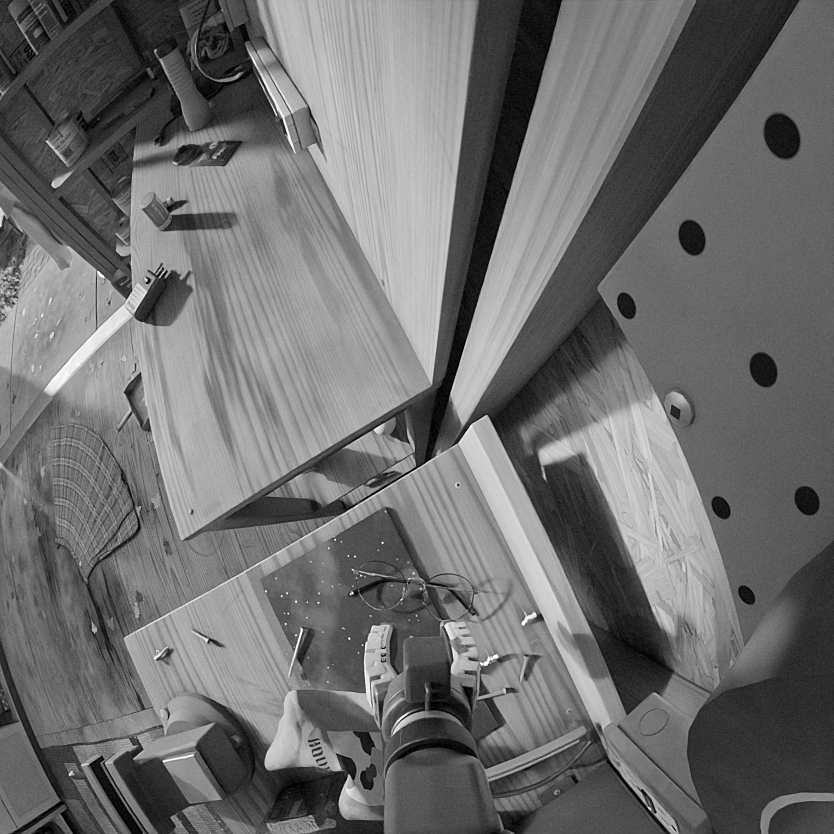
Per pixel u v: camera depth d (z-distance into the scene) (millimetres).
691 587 225
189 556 1164
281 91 307
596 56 56
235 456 364
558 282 138
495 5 60
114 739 920
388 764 114
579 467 356
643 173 84
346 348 391
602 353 242
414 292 271
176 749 217
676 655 273
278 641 326
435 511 360
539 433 423
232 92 506
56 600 1048
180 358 385
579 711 316
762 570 51
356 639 327
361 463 824
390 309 402
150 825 150
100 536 1138
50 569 1078
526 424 451
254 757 291
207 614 327
